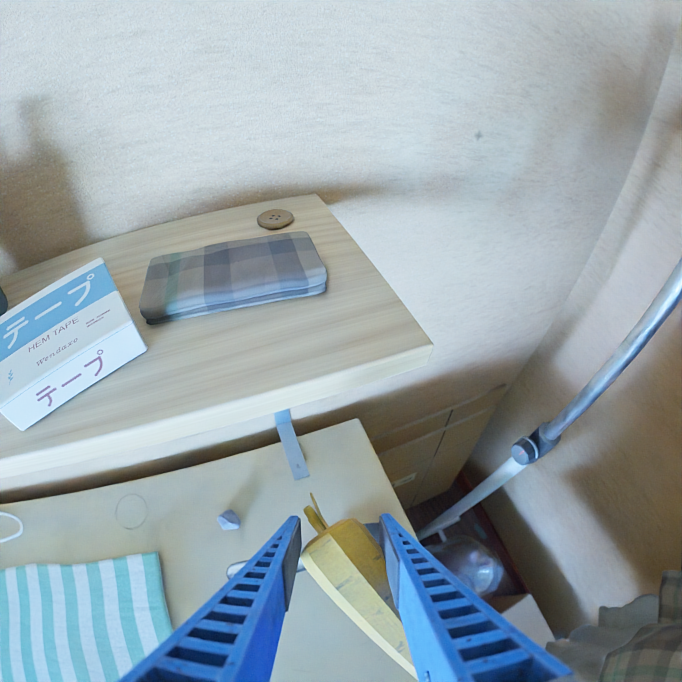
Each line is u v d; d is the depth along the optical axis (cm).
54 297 14.5
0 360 11.4
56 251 21.2
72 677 21.6
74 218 20.3
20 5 8.1
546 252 46.8
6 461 10.4
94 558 35.1
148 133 18.7
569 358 64.7
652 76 25.8
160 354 15.0
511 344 66.0
